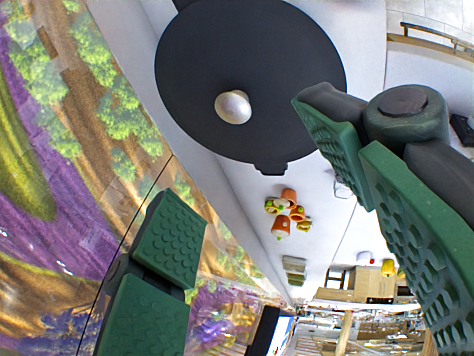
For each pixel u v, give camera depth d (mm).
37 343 115
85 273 233
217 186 603
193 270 65
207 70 218
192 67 220
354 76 276
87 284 233
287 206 580
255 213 805
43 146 172
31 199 160
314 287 1856
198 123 301
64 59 170
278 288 1911
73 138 214
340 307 3362
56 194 196
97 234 261
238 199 753
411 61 204
